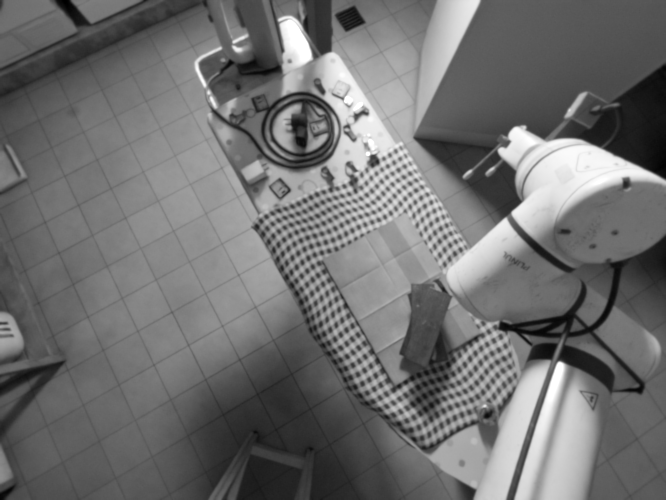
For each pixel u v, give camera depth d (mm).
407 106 1718
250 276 1562
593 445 285
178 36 1757
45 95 1687
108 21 1650
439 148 1685
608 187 265
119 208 1601
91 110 1679
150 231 1586
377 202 714
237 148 728
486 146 1686
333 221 705
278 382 1489
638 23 924
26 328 1435
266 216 702
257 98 744
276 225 699
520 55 1090
